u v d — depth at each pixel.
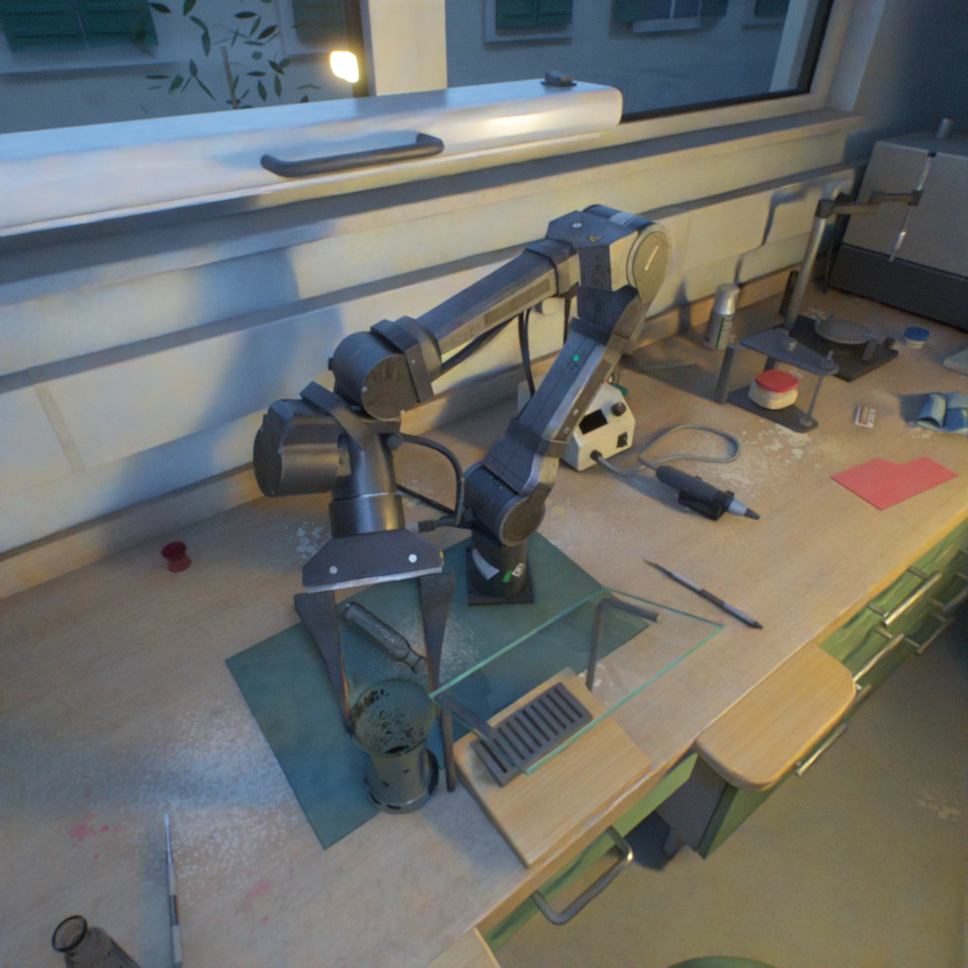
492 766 0.578
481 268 0.917
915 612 1.260
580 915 1.235
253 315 0.786
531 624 0.738
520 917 0.641
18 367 0.679
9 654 0.707
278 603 0.765
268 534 0.858
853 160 1.426
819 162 1.370
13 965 0.487
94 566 0.811
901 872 1.295
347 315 0.826
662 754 0.619
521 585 0.771
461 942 0.500
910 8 1.294
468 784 0.578
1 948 0.495
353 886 0.529
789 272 1.481
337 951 0.494
